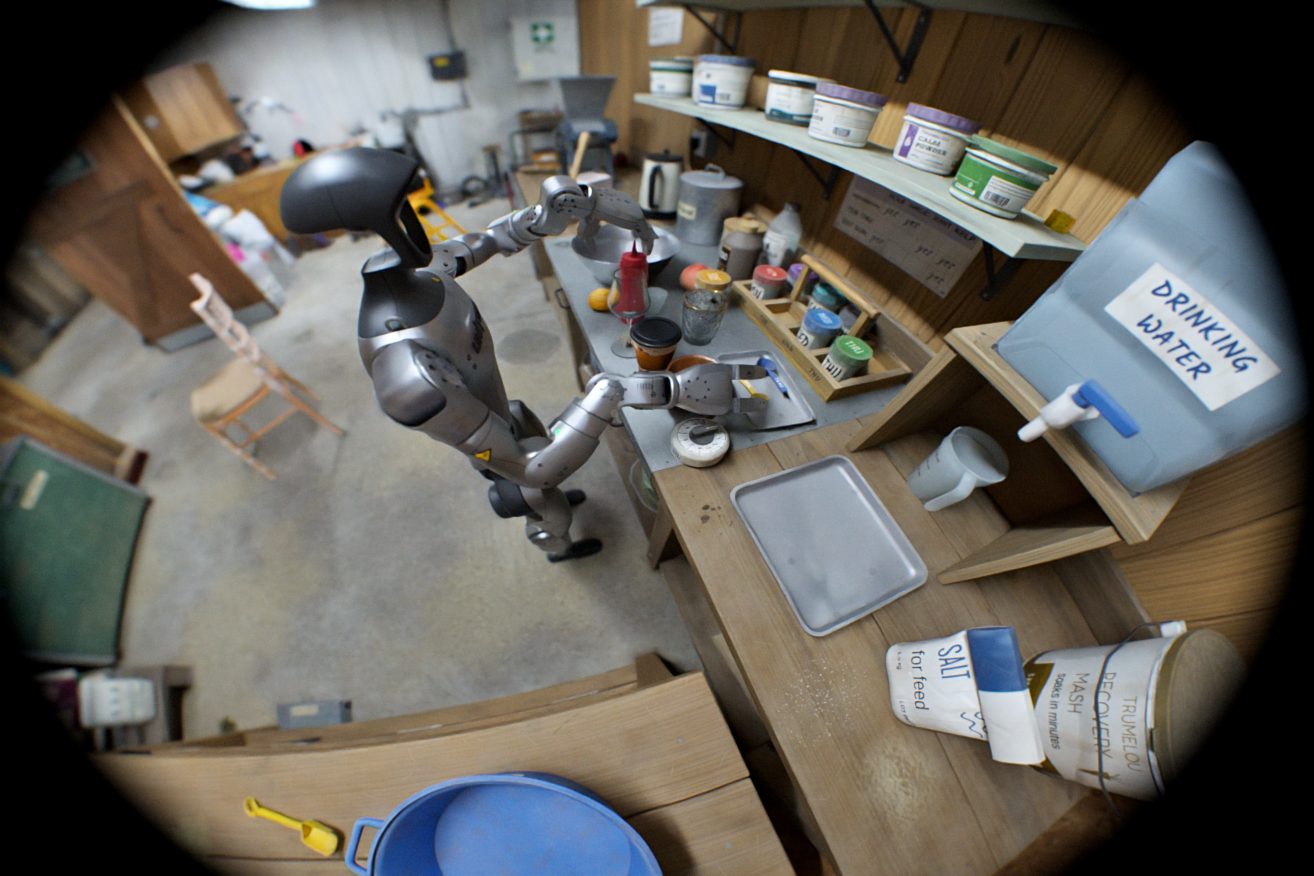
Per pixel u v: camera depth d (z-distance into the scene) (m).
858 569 0.478
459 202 3.271
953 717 0.275
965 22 0.277
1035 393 0.298
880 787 0.306
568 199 0.454
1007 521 0.522
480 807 0.323
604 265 0.755
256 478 1.403
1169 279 0.156
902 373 0.658
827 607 0.447
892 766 0.321
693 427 0.566
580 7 1.335
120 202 1.039
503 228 0.560
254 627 1.028
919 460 0.592
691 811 0.336
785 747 0.345
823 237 0.782
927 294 0.598
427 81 2.319
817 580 0.470
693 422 0.572
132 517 1.127
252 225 2.199
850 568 0.479
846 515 0.528
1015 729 0.212
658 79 0.751
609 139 1.171
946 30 0.305
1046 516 0.445
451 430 0.370
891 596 0.437
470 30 2.027
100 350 2.026
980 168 0.276
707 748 0.387
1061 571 0.451
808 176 0.732
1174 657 0.188
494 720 0.613
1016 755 0.200
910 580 0.462
